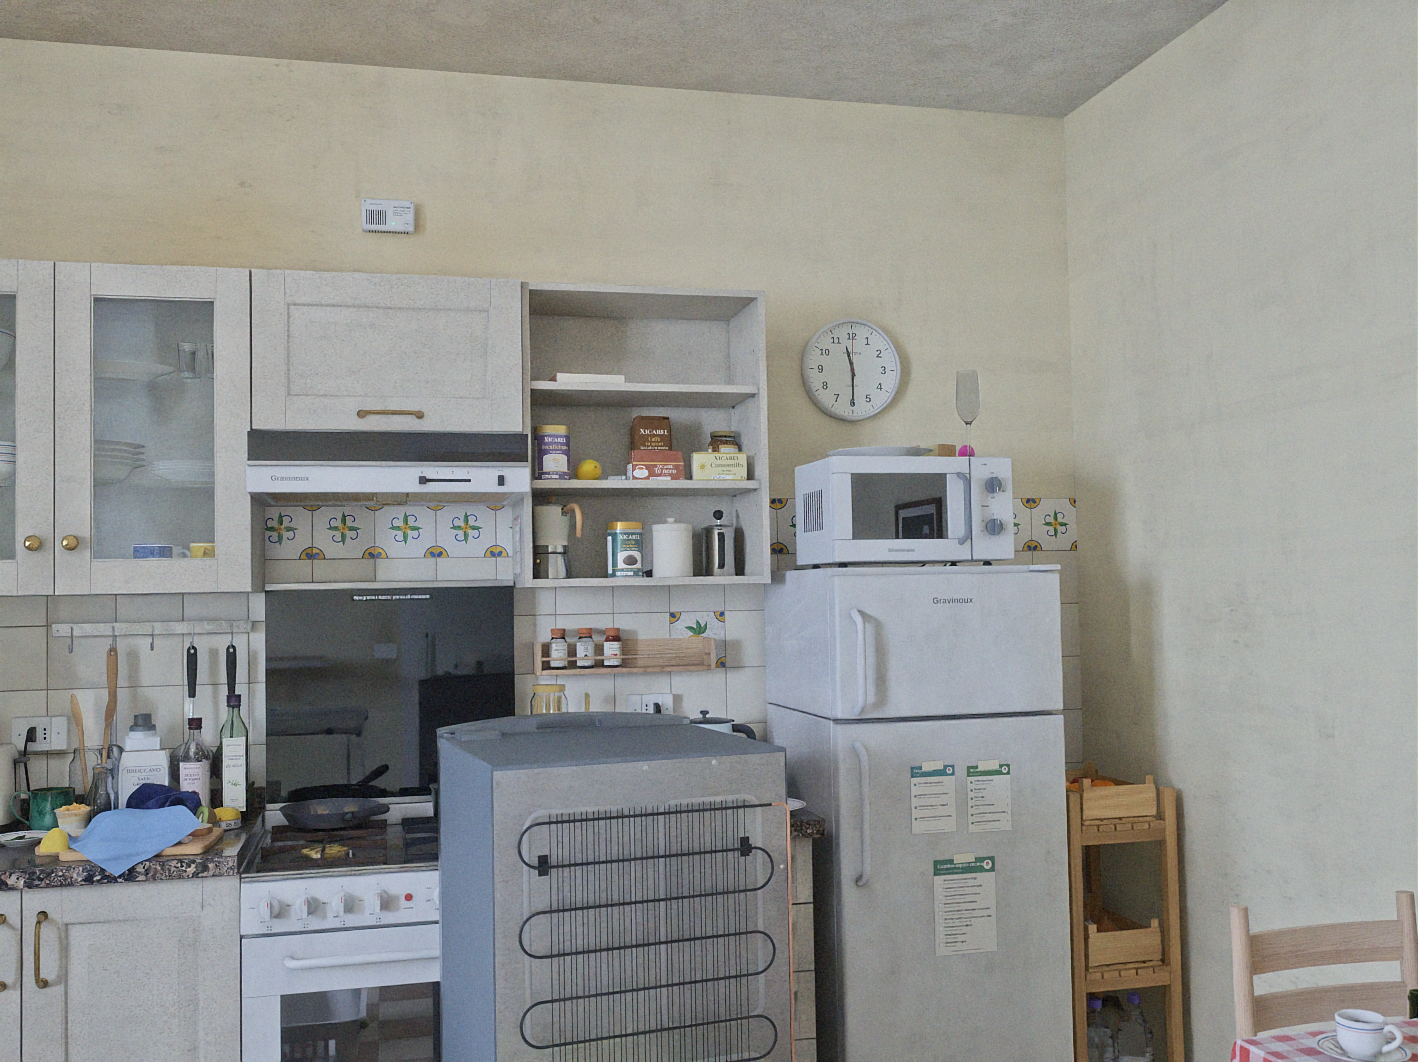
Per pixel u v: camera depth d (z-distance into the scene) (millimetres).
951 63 3357
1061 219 3747
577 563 3353
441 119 3340
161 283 2849
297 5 2961
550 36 3150
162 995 2559
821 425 3548
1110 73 3442
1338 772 2699
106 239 3137
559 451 3117
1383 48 2560
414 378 2970
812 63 3341
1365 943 2174
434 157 3331
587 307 3279
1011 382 3688
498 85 3378
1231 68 3019
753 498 3259
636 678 3396
